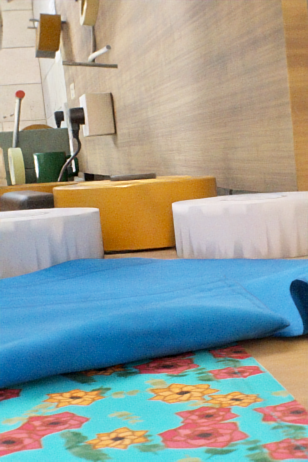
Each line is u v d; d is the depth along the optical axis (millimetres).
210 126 845
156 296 365
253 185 727
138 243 563
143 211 561
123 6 1255
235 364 255
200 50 845
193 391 230
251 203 487
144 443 192
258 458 178
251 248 490
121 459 183
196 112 895
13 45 4069
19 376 237
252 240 490
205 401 220
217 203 507
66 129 2257
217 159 835
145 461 180
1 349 239
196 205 502
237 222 490
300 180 621
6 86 4085
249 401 218
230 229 492
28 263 471
